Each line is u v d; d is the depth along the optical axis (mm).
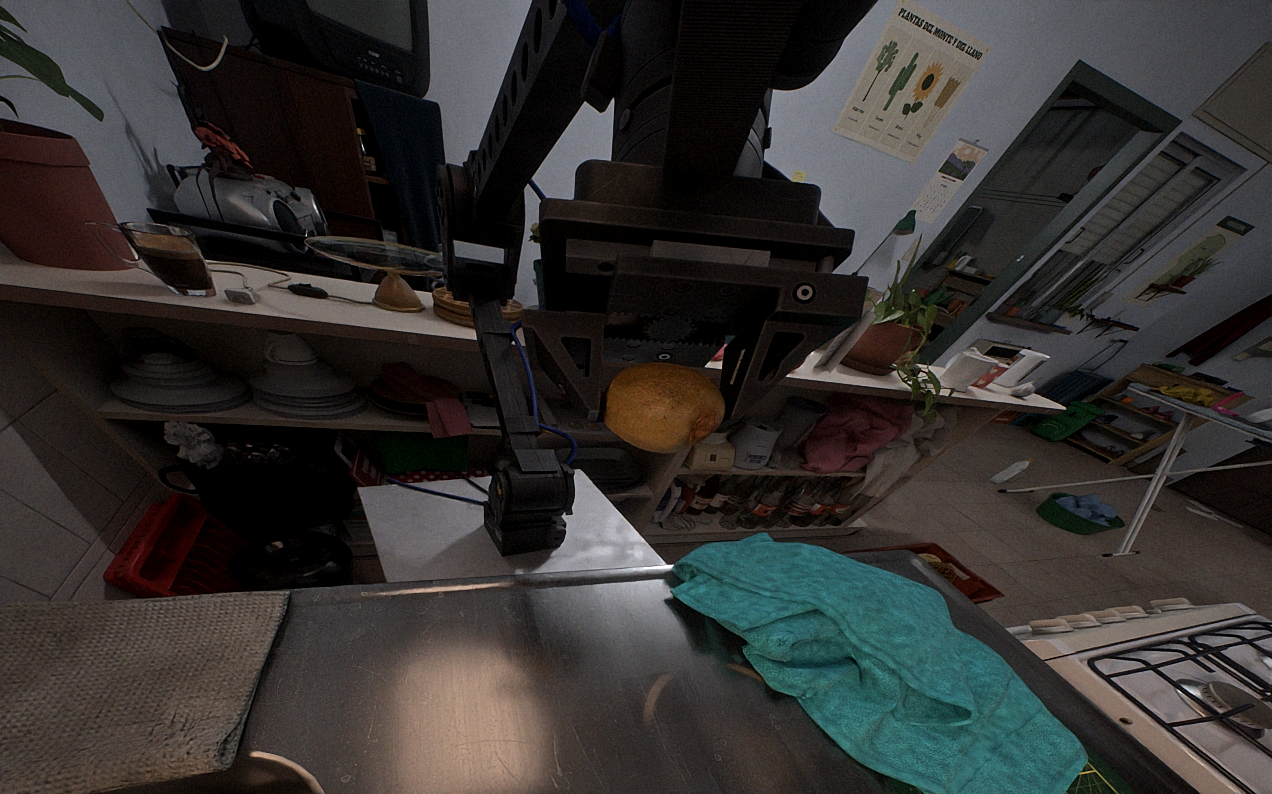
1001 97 1988
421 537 570
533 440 469
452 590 323
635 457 1416
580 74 212
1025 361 1244
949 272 4125
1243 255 3152
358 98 1287
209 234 992
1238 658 511
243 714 229
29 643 234
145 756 200
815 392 1310
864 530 2063
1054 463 3506
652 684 298
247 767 242
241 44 1430
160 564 831
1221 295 3289
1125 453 3854
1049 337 3522
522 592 338
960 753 283
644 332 170
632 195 124
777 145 1979
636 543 651
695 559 373
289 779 296
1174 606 623
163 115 1079
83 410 727
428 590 318
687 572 382
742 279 129
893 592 355
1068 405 3836
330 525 1210
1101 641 475
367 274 1152
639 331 170
